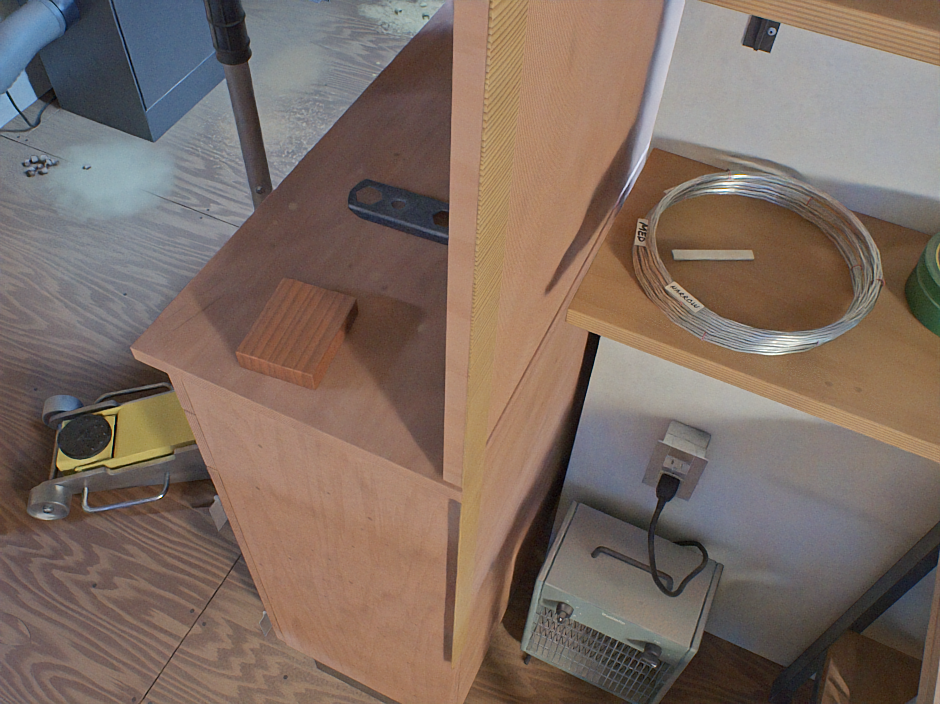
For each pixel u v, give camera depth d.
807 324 0.736
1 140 2.350
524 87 0.482
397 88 1.077
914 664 1.270
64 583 1.612
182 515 1.702
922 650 1.327
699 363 0.716
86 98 2.348
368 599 1.111
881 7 0.483
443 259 0.905
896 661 1.272
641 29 0.730
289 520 1.025
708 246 0.788
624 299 0.747
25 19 2.003
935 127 0.733
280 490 0.966
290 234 0.919
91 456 1.666
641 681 1.504
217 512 1.095
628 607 1.272
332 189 0.963
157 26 2.205
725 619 1.531
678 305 0.719
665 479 1.188
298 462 0.886
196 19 2.332
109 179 2.271
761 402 1.078
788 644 1.497
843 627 1.253
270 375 0.804
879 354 0.719
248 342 0.799
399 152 1.005
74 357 1.923
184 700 1.494
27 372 1.895
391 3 2.814
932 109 0.724
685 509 1.330
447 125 1.037
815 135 0.786
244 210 2.219
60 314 1.995
